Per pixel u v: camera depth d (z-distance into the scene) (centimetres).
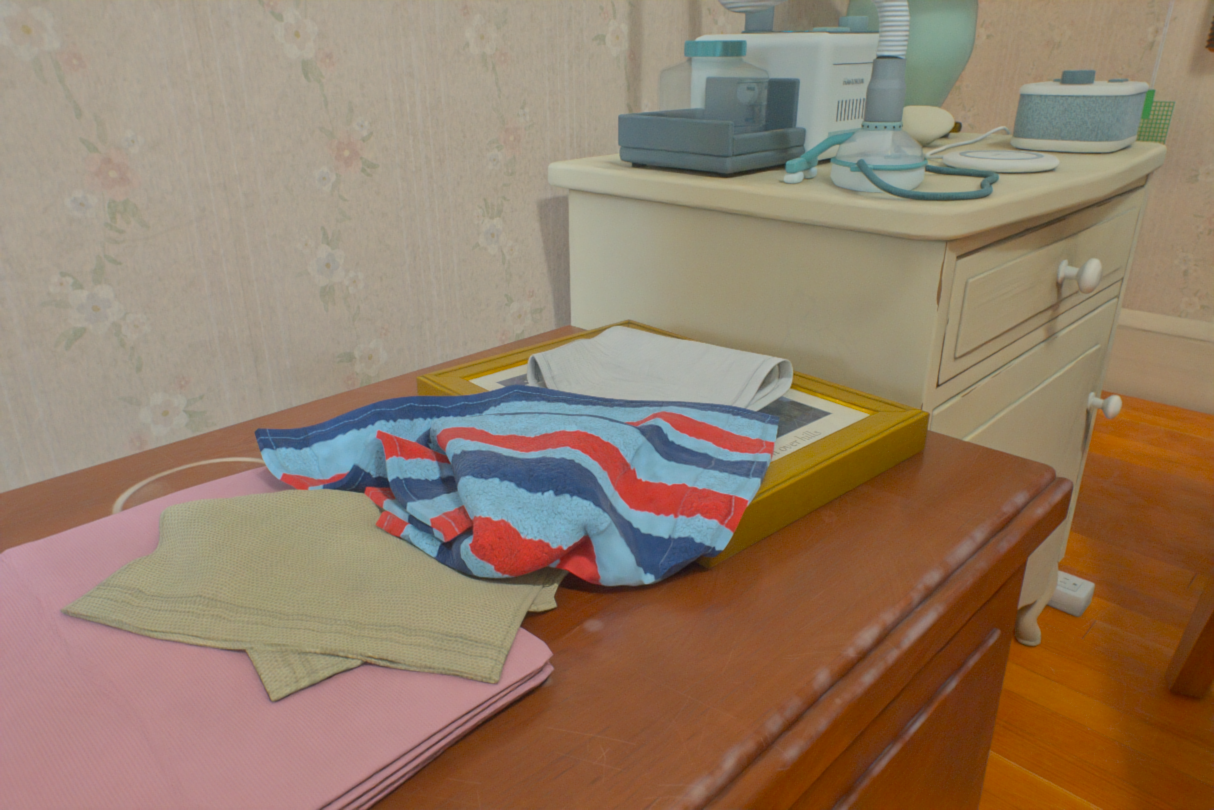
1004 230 68.9
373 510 45.4
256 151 66.9
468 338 86.6
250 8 64.0
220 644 35.9
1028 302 76.0
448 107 78.0
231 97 64.6
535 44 83.2
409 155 76.4
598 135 92.1
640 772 31.9
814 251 68.9
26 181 57.0
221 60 63.5
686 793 31.1
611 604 41.3
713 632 39.4
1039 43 193.8
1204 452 171.7
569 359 60.4
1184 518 148.1
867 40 80.2
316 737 31.3
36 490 52.3
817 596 41.9
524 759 32.5
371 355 79.0
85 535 44.6
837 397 58.4
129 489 52.3
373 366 79.4
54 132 57.4
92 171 59.5
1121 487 158.3
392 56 72.9
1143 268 191.7
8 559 42.8
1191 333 187.3
